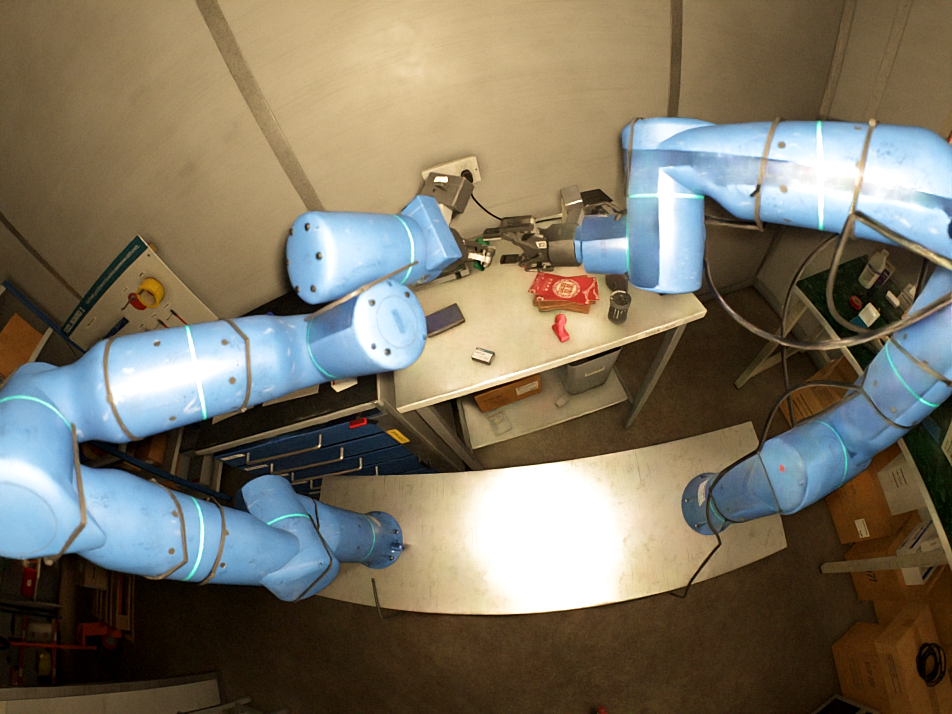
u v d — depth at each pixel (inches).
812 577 27.85
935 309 2.71
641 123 10.06
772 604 28.82
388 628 43.05
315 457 34.59
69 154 12.56
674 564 20.78
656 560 21.51
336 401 27.81
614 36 22.21
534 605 21.87
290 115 23.93
